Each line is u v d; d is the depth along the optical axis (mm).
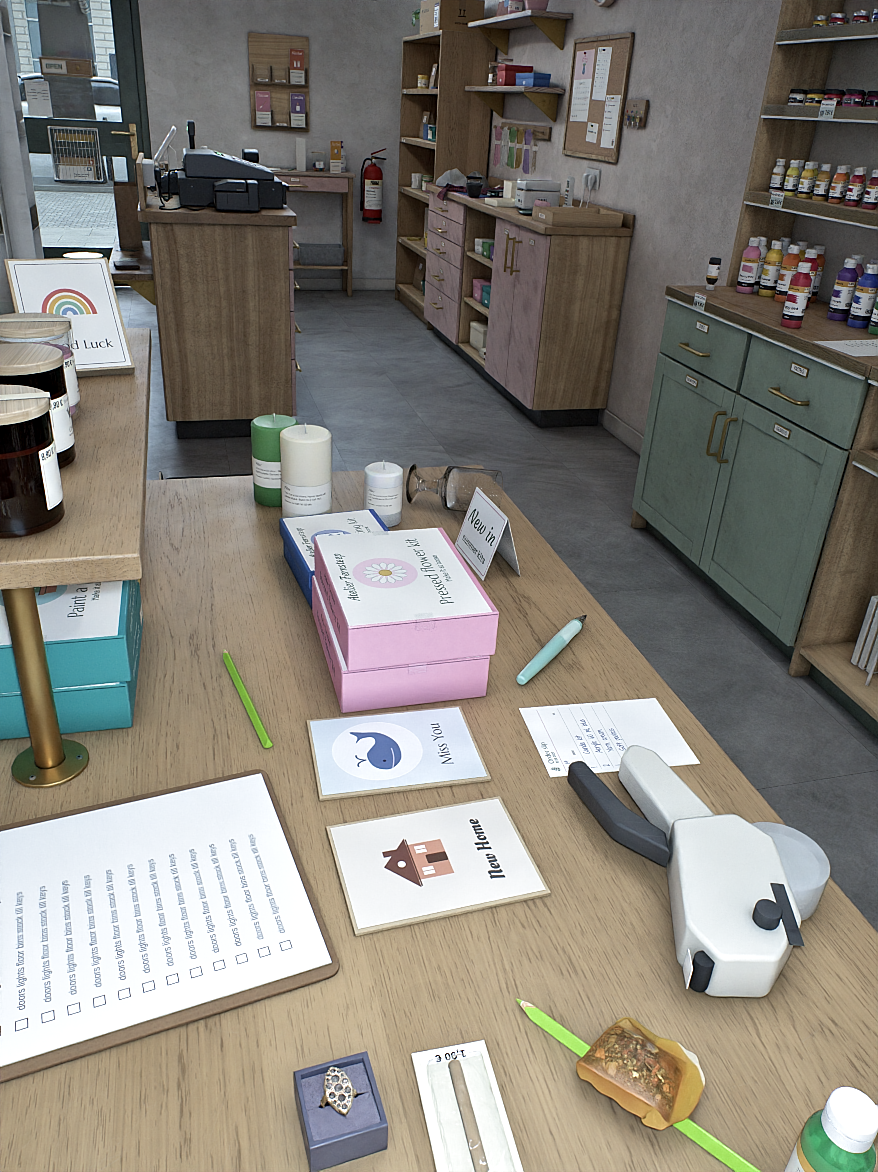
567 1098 547
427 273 5706
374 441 3963
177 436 3880
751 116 3065
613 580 2904
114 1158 502
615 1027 587
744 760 2119
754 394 2487
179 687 901
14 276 1012
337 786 780
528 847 732
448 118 5413
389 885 684
